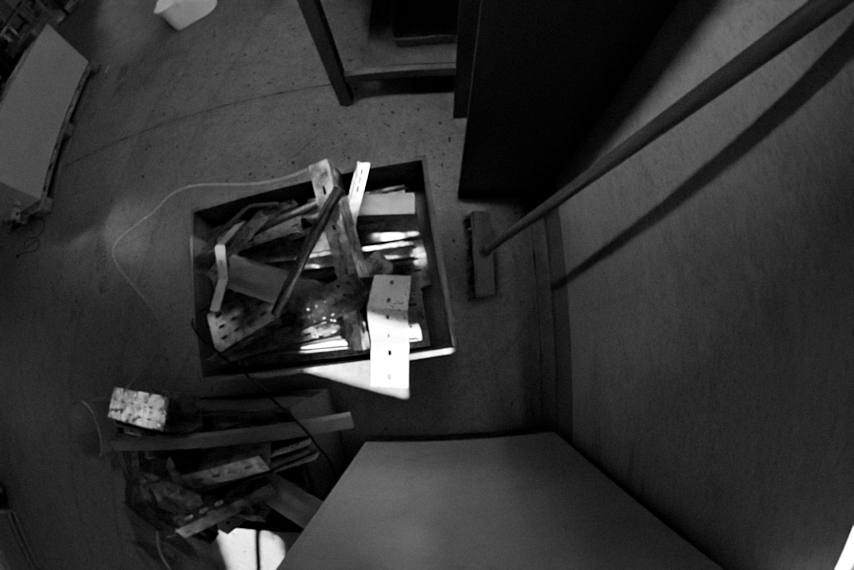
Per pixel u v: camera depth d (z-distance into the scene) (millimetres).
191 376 1105
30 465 935
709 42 310
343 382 1116
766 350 288
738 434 316
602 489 579
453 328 850
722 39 283
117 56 1388
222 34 1361
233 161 1235
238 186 1218
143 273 1162
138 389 1086
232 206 932
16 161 834
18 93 694
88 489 974
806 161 211
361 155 1236
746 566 218
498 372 1127
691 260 444
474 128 767
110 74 1361
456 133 1253
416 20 1138
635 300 620
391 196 931
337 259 798
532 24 444
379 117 1262
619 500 518
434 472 769
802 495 180
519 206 1212
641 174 565
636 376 609
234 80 1303
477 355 1135
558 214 1052
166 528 657
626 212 637
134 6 1492
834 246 188
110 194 1220
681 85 400
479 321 1151
